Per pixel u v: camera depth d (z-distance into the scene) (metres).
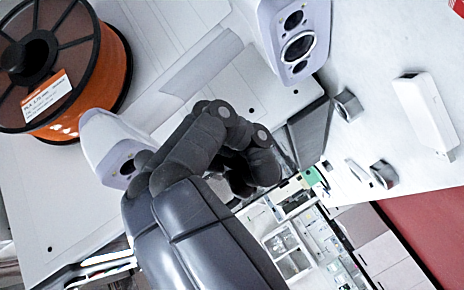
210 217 0.082
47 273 0.354
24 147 0.415
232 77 0.347
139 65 0.392
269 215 5.843
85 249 0.347
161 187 0.085
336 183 0.780
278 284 0.081
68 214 0.365
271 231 5.756
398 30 0.162
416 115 0.179
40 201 0.383
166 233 0.084
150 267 0.092
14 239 0.381
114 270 0.457
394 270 4.288
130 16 0.418
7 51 0.329
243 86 0.340
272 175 0.113
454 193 2.115
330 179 0.836
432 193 2.466
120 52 0.371
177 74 0.246
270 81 0.332
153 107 0.248
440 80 0.156
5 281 2.054
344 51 0.240
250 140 0.116
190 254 0.079
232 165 0.159
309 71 0.281
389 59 0.187
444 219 2.575
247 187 0.154
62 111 0.307
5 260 1.752
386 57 0.189
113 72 0.350
